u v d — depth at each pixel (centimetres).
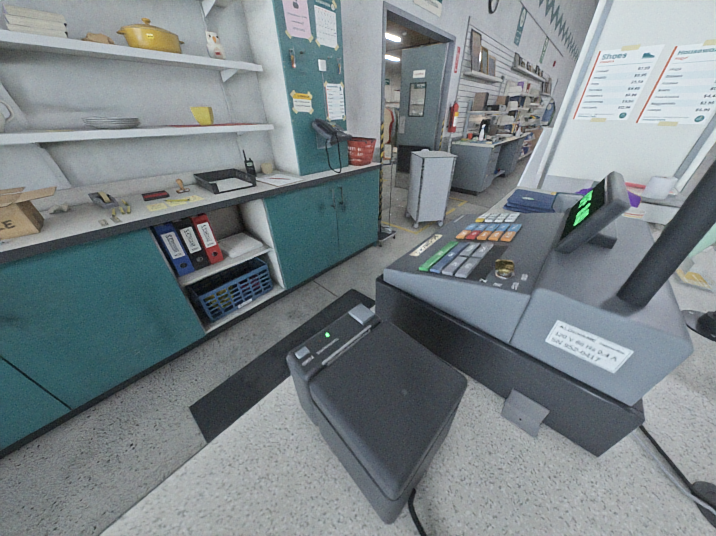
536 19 529.8
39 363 98.4
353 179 200.7
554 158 137.0
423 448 22.5
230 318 160.1
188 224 132.1
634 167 118.5
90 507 91.0
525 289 31.9
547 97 898.9
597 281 30.5
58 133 92.2
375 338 32.9
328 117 174.0
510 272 35.3
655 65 102.7
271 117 167.8
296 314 177.6
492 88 470.7
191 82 137.8
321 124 160.4
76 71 107.6
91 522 87.7
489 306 35.0
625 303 27.0
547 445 34.2
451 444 34.3
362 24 208.3
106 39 103.8
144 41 104.4
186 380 134.0
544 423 36.1
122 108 121.6
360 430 23.5
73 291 98.7
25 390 98.0
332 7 149.2
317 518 28.0
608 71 111.6
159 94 129.8
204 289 176.2
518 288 32.4
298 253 182.9
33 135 88.3
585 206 40.3
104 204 114.5
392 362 29.8
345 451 26.9
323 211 187.5
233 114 157.6
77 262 96.7
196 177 147.4
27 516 89.0
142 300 117.7
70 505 91.5
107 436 110.9
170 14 122.9
